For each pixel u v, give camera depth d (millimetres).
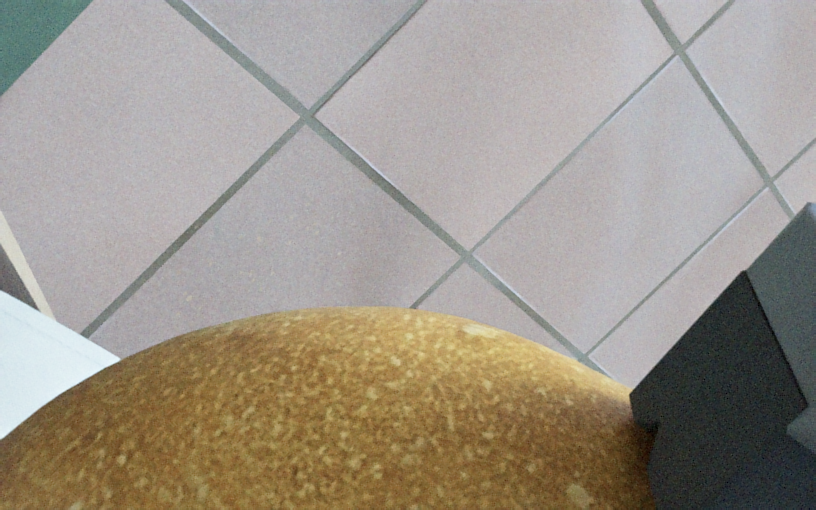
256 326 86
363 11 1199
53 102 1100
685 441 70
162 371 84
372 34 1219
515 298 1558
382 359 81
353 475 75
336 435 77
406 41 1243
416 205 1382
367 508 73
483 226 1451
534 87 1362
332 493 74
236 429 78
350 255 1378
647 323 1722
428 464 75
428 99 1300
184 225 1245
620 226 1572
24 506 81
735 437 66
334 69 1222
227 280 1314
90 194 1172
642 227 1595
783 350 67
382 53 1237
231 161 1227
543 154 1430
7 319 387
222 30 1137
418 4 1227
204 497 76
